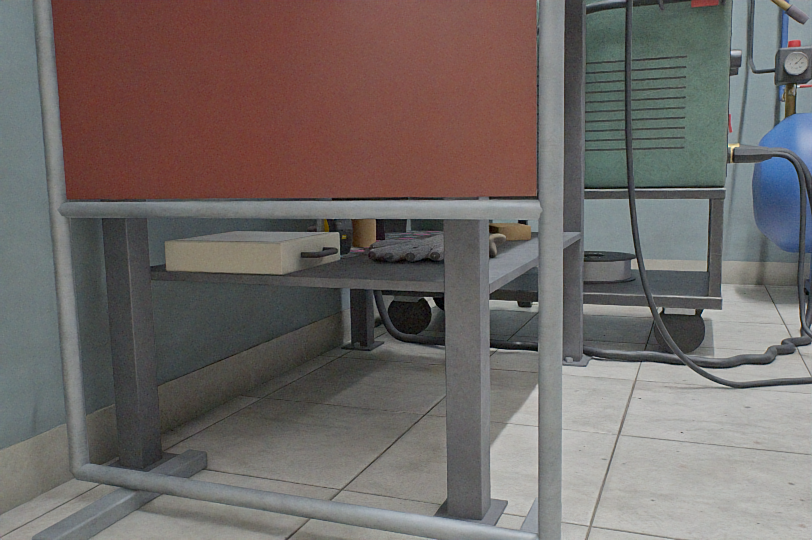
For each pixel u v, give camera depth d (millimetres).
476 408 811
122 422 994
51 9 844
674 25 1512
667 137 1543
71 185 863
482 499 826
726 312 1982
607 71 1569
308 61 736
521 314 2012
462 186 696
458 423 821
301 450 1060
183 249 977
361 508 777
